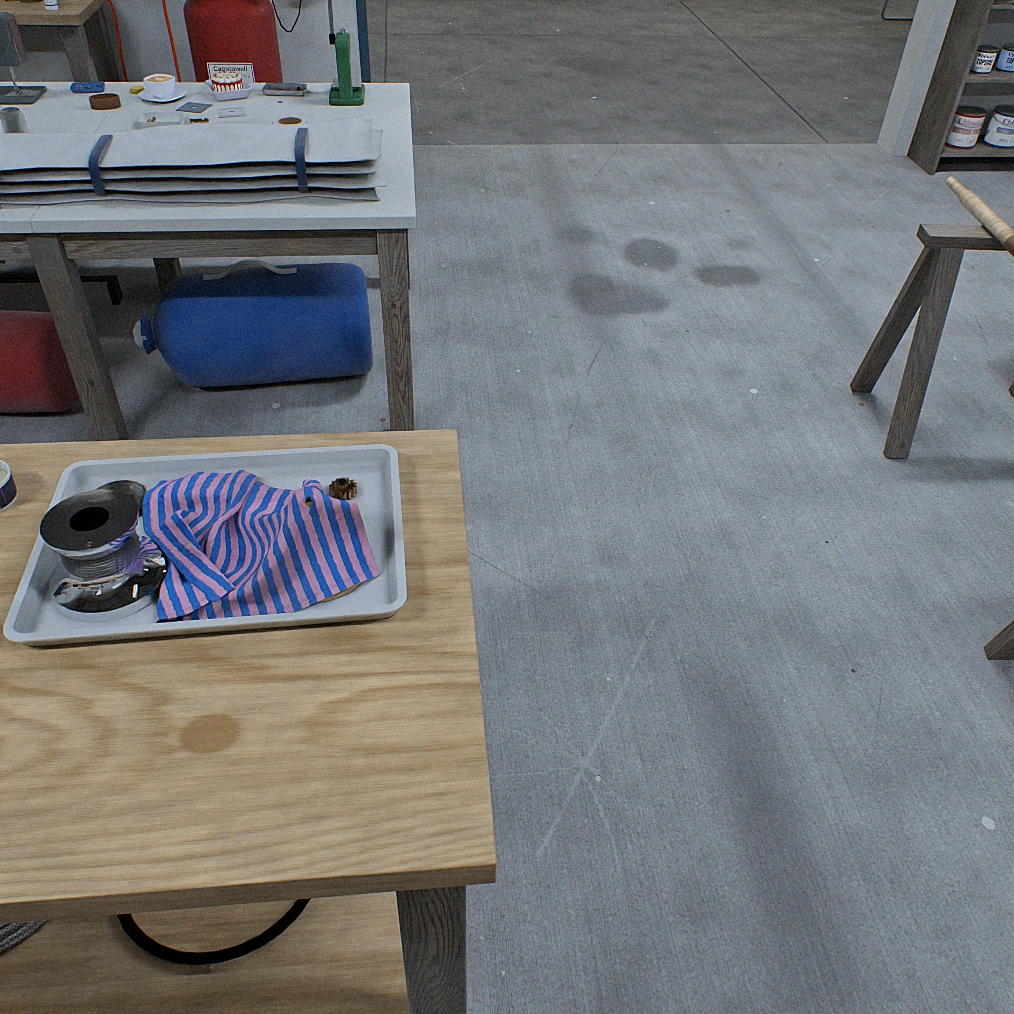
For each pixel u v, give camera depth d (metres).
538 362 3.339
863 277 3.956
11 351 2.764
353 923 1.541
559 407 3.121
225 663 1.105
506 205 4.430
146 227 2.365
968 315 3.722
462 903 1.038
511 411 3.094
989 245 2.641
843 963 1.730
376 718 1.051
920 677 2.267
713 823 1.944
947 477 2.891
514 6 7.616
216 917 1.541
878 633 2.375
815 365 3.385
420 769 1.002
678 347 3.453
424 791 0.981
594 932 1.759
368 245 2.514
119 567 1.138
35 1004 1.429
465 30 6.961
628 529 2.654
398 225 2.431
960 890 1.848
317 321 2.927
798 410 3.154
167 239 2.445
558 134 5.234
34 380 2.783
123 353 3.296
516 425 3.033
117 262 3.840
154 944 1.489
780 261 4.051
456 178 4.674
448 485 1.378
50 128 2.838
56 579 1.163
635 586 2.477
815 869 1.872
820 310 3.714
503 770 2.027
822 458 2.947
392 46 6.550
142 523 1.286
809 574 2.535
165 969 1.475
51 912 0.897
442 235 4.146
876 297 3.817
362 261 3.920
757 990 1.687
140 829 0.937
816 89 6.074
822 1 8.141
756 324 3.608
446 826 0.951
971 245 2.641
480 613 2.384
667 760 2.060
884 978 1.711
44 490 1.340
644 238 4.191
